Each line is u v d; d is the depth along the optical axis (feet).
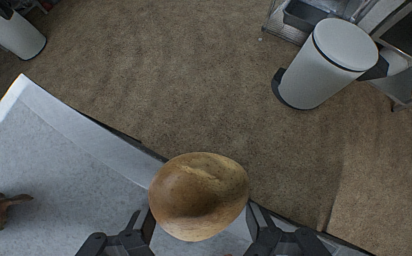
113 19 4.956
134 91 4.350
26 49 4.339
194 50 4.580
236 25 4.761
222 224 0.454
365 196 3.650
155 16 4.912
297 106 4.043
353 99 4.210
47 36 4.959
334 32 2.384
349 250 0.889
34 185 1.021
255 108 4.193
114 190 1.016
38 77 4.569
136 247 0.327
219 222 0.442
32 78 4.574
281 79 4.053
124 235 0.378
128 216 0.980
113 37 4.771
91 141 1.081
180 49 4.597
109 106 4.277
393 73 3.629
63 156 1.066
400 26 2.783
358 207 3.597
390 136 3.963
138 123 4.165
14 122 1.130
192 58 4.524
